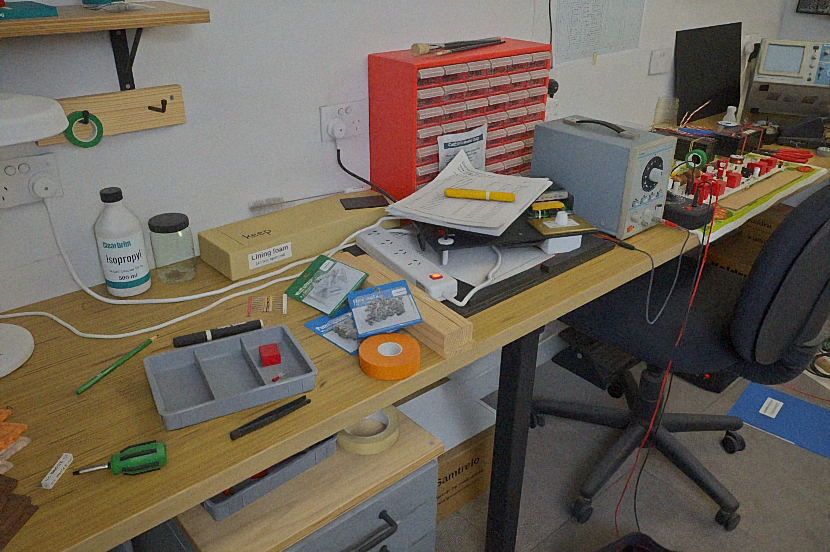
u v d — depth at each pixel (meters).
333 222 1.323
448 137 1.419
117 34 1.071
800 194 2.767
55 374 0.955
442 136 1.405
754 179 1.721
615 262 1.306
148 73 1.129
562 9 1.755
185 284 1.202
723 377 2.136
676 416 1.853
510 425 1.318
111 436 0.840
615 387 2.132
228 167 1.287
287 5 1.249
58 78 1.043
